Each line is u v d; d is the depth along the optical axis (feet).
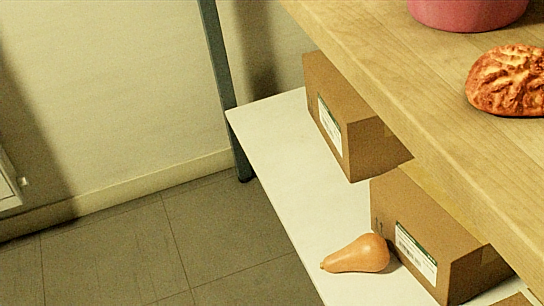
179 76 4.925
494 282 3.310
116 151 5.153
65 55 4.495
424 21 1.525
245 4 4.741
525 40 1.431
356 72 1.479
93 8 4.356
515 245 1.024
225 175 5.569
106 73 4.692
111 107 4.884
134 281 4.756
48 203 5.236
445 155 1.171
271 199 4.070
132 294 4.661
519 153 1.144
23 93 4.561
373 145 3.916
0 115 4.605
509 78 1.194
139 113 5.006
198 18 4.677
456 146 1.181
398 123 1.333
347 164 3.997
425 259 3.211
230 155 5.550
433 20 1.497
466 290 3.212
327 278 3.516
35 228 5.299
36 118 4.720
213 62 4.619
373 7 1.645
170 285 4.681
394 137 3.922
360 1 1.680
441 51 1.440
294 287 4.520
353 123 3.753
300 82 5.372
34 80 4.530
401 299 3.345
